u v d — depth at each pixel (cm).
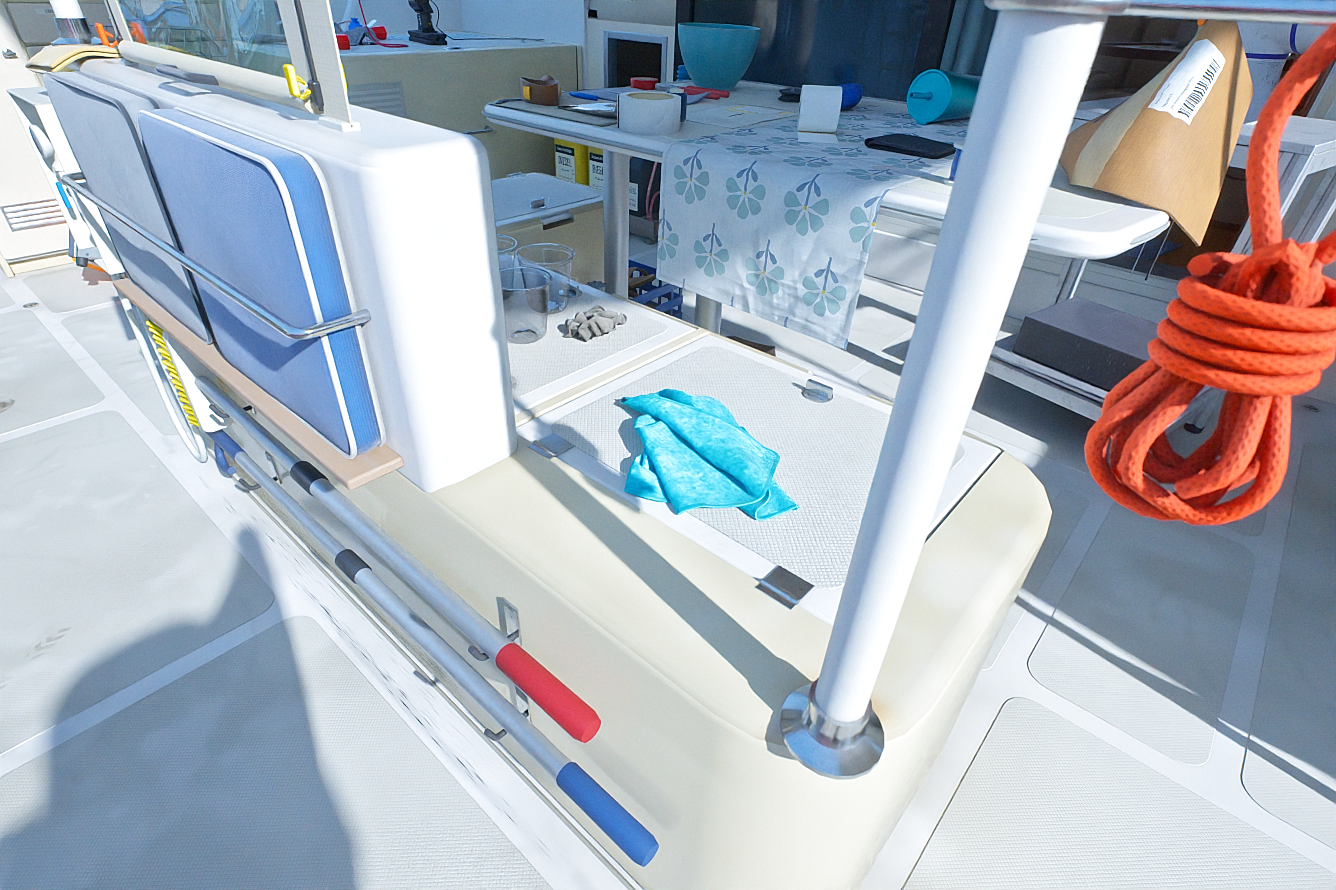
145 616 116.5
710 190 99.6
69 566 125.5
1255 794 96.8
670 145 102.6
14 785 92.2
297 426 81.7
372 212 59.4
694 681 56.8
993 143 27.5
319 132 62.8
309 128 64.0
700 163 99.1
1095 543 139.9
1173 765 100.2
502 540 70.3
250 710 102.5
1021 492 78.9
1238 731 105.2
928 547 70.6
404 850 87.0
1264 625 123.2
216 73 75.6
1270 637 120.8
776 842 60.9
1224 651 117.8
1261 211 26.6
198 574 124.9
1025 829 91.7
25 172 226.7
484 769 96.3
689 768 61.7
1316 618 124.8
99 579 123.1
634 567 66.9
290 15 61.8
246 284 73.0
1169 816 93.8
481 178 63.7
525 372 98.6
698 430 81.8
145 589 121.5
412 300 63.9
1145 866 88.3
